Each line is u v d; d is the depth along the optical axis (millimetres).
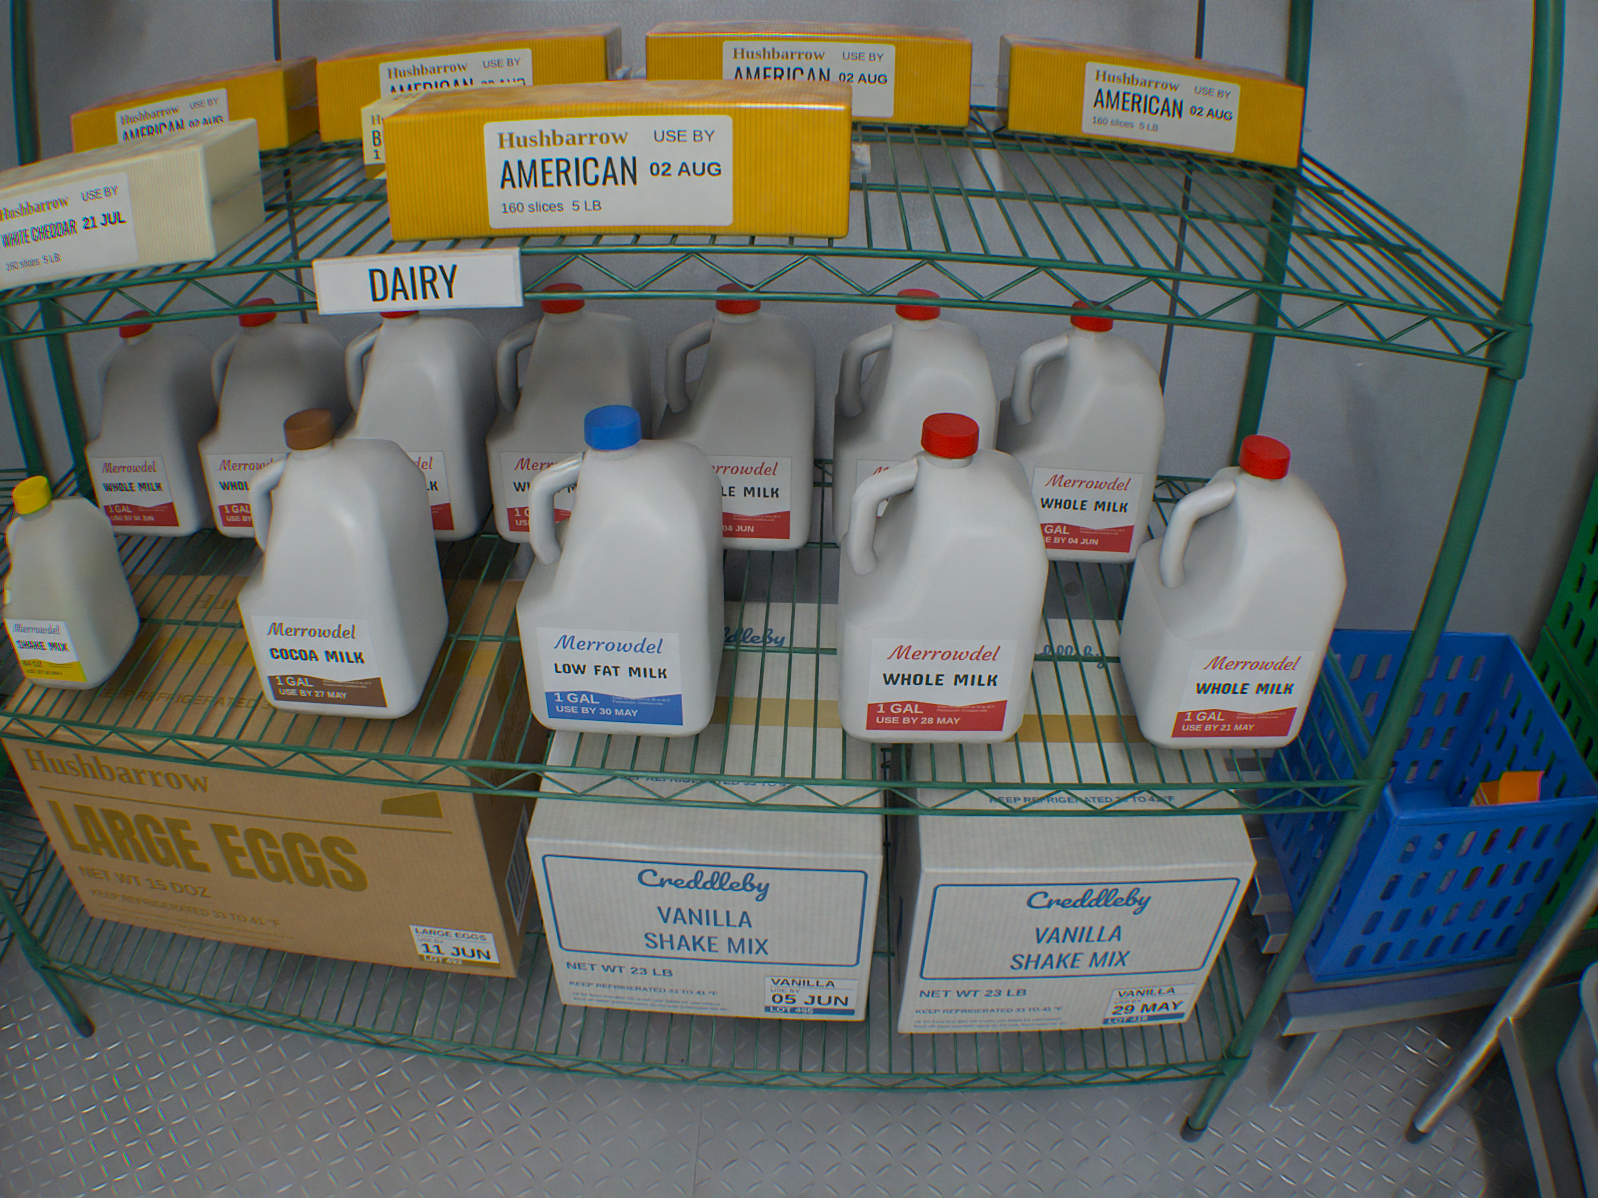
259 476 901
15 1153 1105
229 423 1115
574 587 869
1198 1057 1360
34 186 664
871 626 879
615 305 1274
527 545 1458
